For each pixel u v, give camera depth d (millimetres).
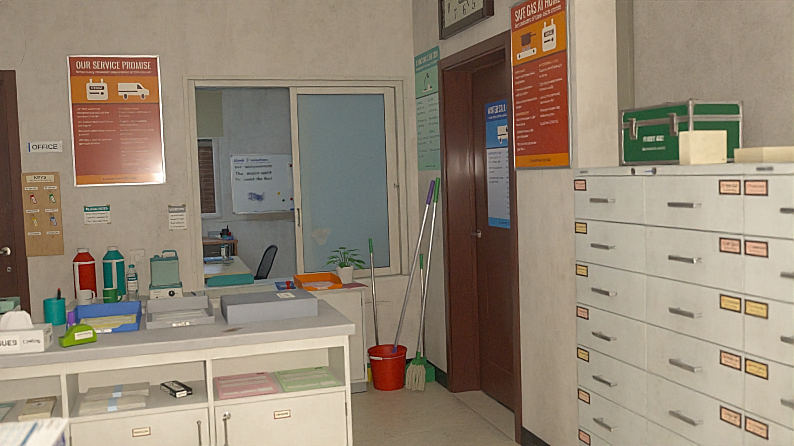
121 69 4479
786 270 1810
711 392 2090
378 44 4960
